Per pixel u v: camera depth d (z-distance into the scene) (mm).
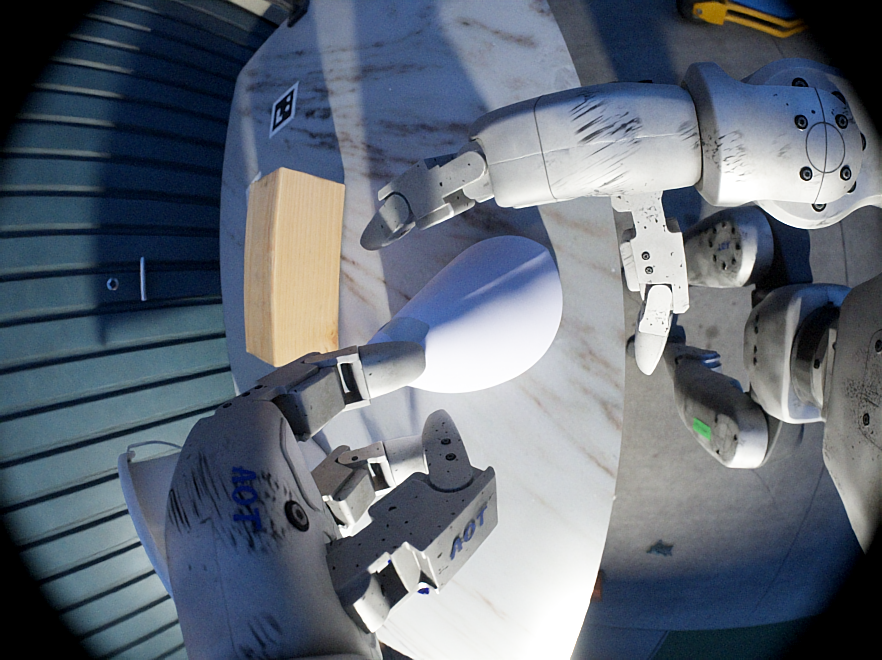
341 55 301
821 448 454
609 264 193
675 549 771
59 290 289
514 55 196
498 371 219
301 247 278
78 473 284
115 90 302
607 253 192
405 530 65
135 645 219
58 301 288
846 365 71
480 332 183
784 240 162
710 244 252
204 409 602
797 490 499
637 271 105
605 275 196
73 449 288
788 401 146
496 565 273
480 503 77
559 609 237
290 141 369
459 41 218
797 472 508
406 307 180
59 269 290
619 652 868
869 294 52
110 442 369
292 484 64
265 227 258
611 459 205
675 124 58
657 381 812
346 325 337
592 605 960
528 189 88
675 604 742
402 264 286
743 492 635
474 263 197
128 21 237
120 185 389
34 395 227
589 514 217
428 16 228
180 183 528
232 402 88
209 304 628
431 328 169
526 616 260
